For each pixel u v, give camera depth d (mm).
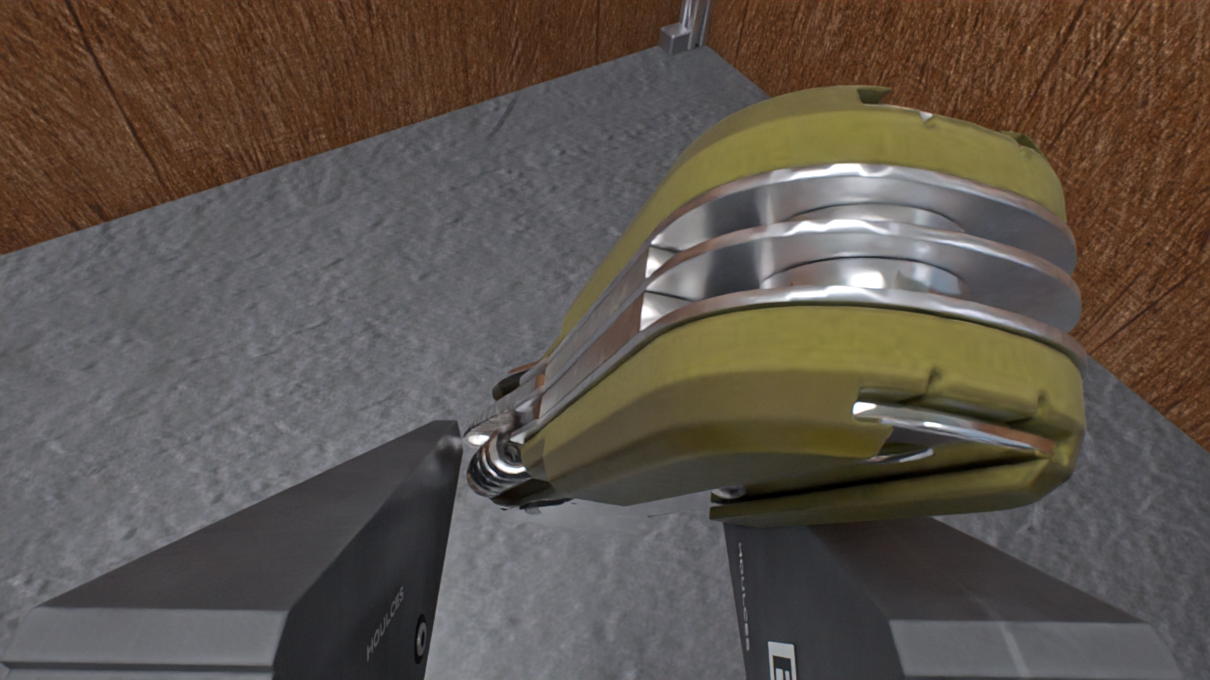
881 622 70
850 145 52
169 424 385
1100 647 66
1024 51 398
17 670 66
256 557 81
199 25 419
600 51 594
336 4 452
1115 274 405
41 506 355
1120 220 391
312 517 94
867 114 53
